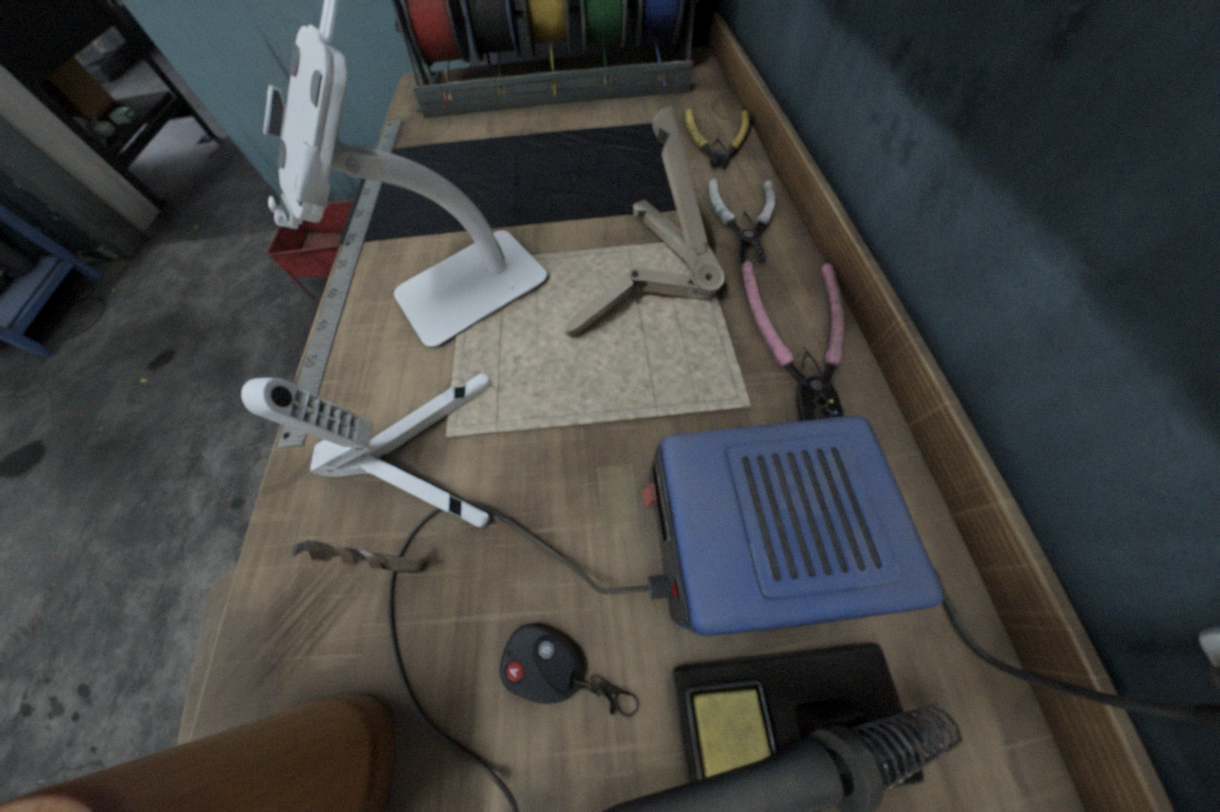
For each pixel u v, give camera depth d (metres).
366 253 0.488
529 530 0.319
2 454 1.284
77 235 1.621
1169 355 0.190
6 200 1.444
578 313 0.384
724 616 0.203
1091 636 0.234
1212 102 0.164
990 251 0.280
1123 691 0.217
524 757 0.249
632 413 0.362
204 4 1.020
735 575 0.212
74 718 0.908
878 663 0.256
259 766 0.164
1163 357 0.192
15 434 1.321
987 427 0.296
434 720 0.260
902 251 0.363
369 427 0.301
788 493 0.232
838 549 0.216
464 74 0.715
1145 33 0.183
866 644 0.264
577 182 0.538
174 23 1.044
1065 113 0.223
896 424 0.351
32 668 0.963
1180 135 0.176
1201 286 0.176
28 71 1.420
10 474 1.244
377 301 0.448
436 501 0.317
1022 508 0.274
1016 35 0.243
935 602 0.203
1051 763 0.233
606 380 0.380
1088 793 0.217
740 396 0.366
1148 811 0.188
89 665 0.967
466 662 0.276
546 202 0.520
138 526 1.147
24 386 1.425
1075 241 0.227
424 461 0.352
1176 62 0.173
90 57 2.705
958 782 0.232
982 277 0.288
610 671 0.271
